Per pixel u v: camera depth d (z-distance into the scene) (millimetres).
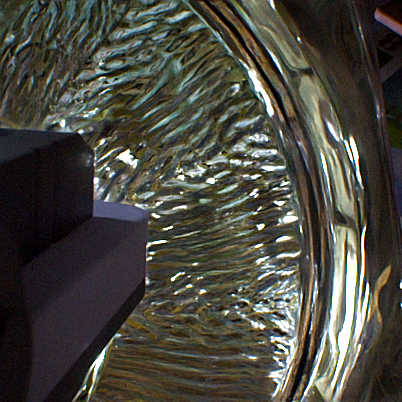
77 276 61
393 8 368
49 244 68
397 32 360
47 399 56
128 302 76
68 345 59
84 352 63
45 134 72
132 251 76
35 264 64
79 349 62
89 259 66
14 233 61
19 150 63
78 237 72
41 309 54
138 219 79
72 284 59
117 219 79
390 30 393
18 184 61
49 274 61
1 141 67
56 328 56
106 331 69
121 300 73
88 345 64
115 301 71
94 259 66
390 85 360
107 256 68
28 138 69
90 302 64
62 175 70
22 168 61
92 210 79
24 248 63
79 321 62
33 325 52
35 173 65
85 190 77
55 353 57
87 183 77
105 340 69
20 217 62
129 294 76
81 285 61
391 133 340
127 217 80
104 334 69
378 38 387
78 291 61
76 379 62
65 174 71
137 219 79
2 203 58
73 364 61
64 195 71
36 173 65
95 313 66
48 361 55
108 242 71
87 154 77
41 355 54
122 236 73
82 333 63
